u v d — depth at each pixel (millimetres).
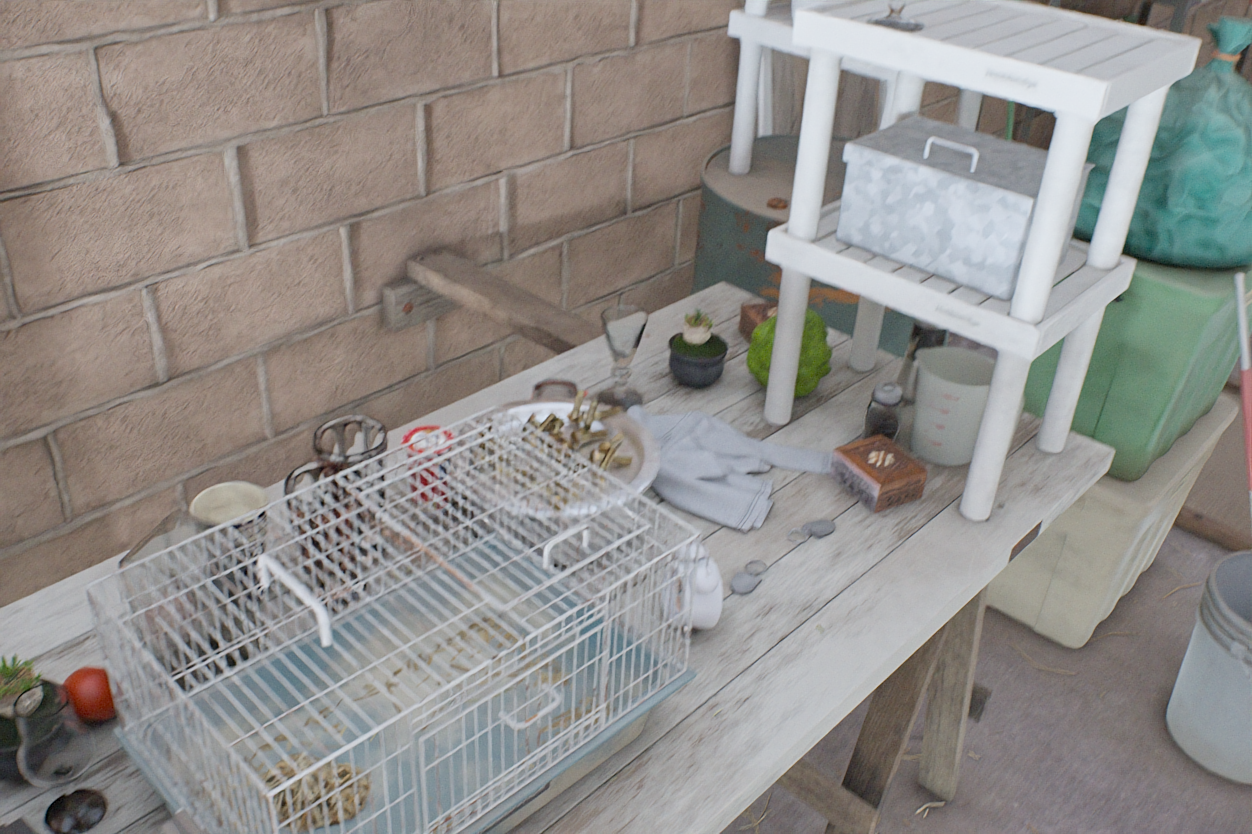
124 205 1881
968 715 2058
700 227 2390
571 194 2666
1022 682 2482
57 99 1733
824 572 1523
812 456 1748
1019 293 1459
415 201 2320
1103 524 2365
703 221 2358
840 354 2034
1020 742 2336
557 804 1184
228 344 2138
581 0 2445
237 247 2070
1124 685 2489
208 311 2078
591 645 1322
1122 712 2420
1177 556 2886
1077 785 2248
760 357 1869
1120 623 2660
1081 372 1718
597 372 1935
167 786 1070
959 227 1528
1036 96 1333
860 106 3323
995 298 1534
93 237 1864
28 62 1681
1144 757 2317
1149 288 2093
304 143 2087
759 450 1755
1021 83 1339
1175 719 2352
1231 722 2212
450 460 1497
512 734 1255
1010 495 1693
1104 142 2113
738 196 2265
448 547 1527
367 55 2109
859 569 1532
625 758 1240
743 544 1565
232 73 1928
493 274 2328
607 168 2722
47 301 1850
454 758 1223
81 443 1995
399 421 2548
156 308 1998
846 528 1606
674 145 2871
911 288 1542
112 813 1144
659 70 2718
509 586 1406
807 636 1416
